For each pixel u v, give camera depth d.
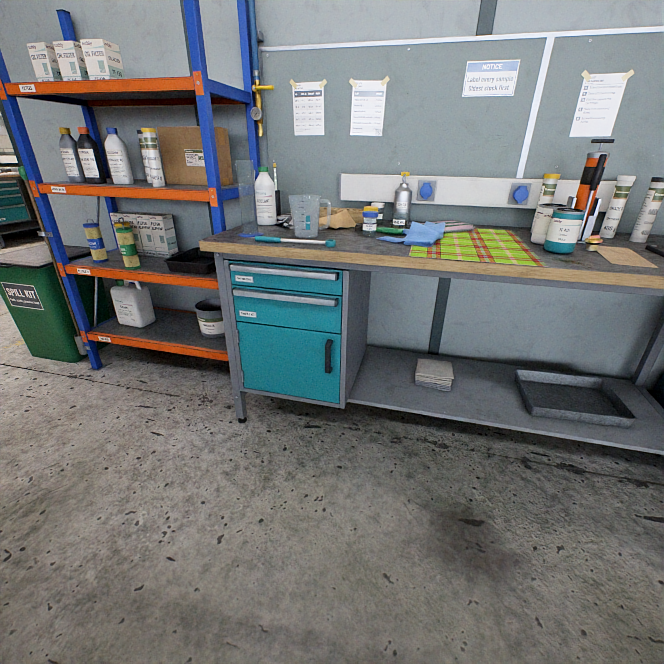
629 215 1.545
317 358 1.483
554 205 1.322
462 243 1.350
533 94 1.450
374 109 1.608
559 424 1.524
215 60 1.718
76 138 2.071
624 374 1.879
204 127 1.403
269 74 1.652
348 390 1.610
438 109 1.550
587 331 1.832
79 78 1.538
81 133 1.654
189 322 2.216
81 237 2.367
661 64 1.323
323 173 1.780
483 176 1.616
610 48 1.338
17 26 1.880
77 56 1.507
